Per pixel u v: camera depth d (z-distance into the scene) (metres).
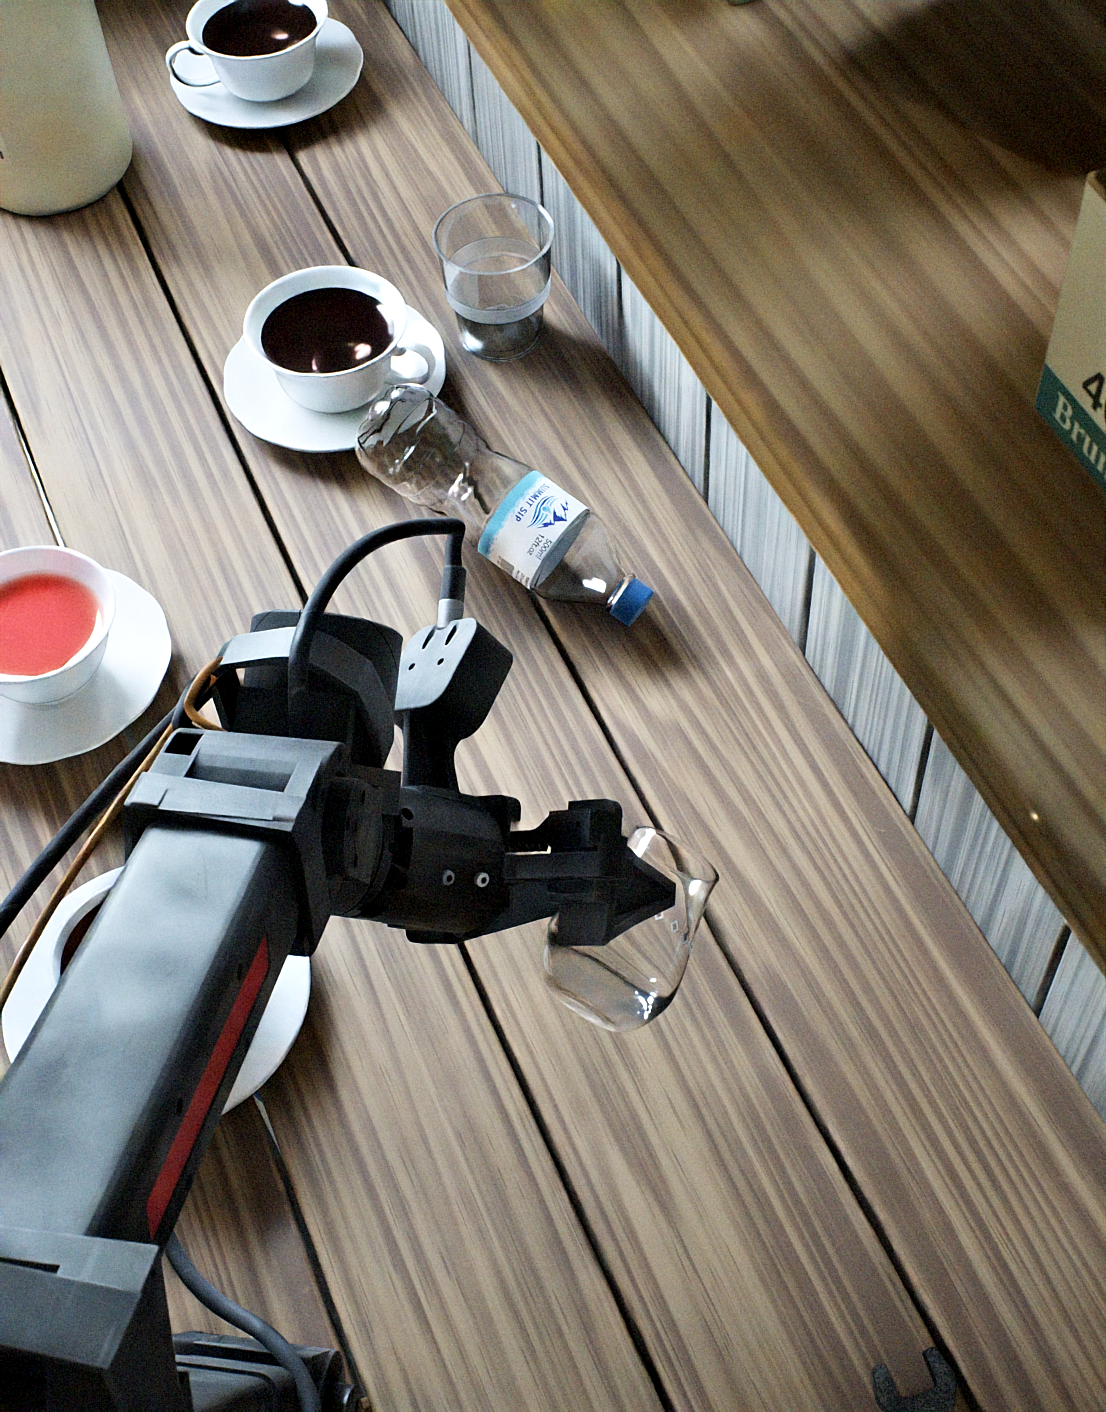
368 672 0.722
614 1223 0.914
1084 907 0.398
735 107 0.552
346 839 0.656
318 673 0.710
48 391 1.274
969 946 0.991
